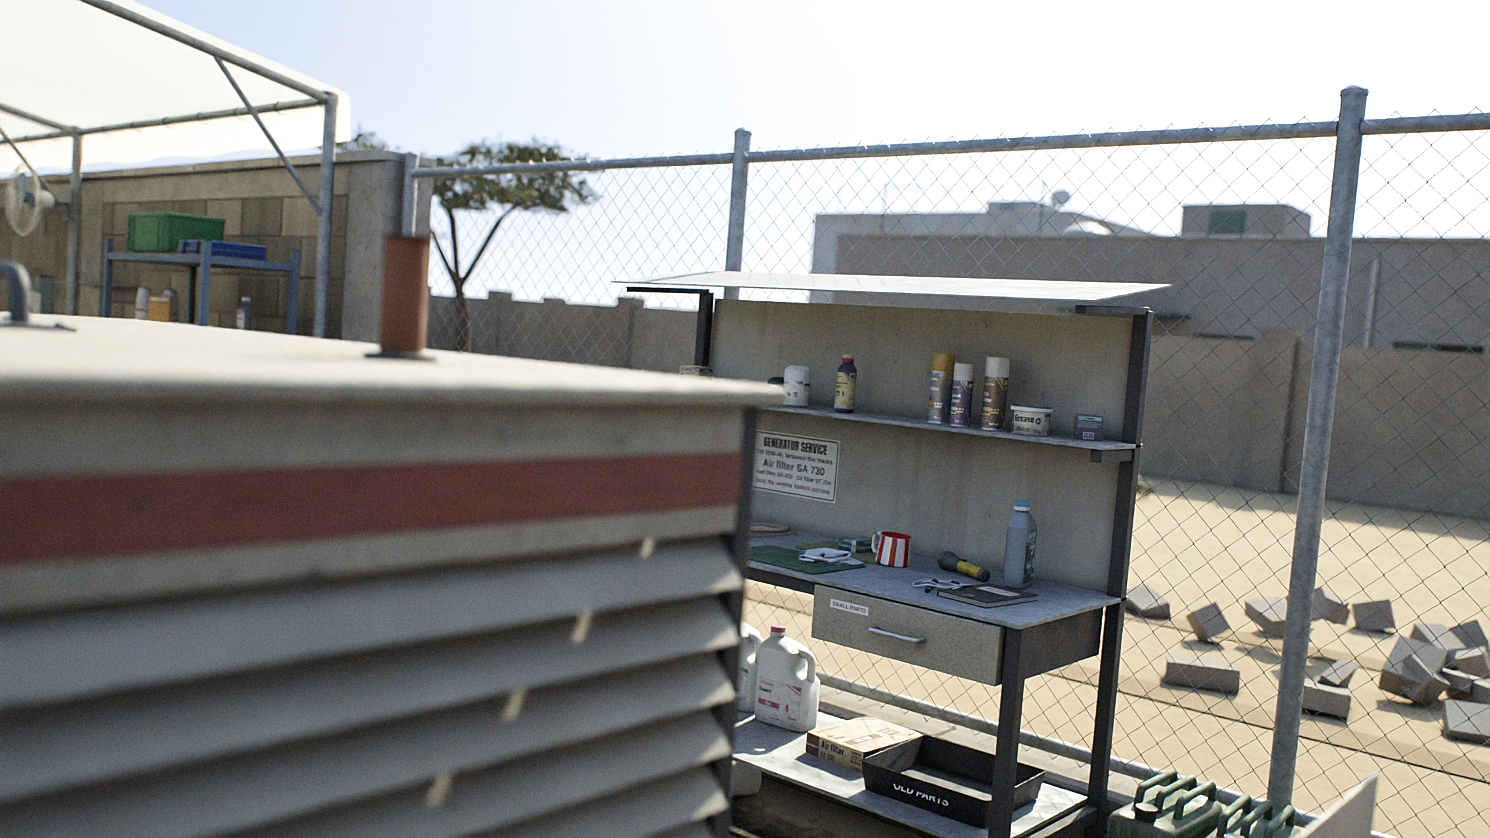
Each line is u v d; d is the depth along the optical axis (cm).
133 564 87.6
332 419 98.2
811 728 377.4
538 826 120.5
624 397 119.3
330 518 98.9
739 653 139.6
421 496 105.2
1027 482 350.4
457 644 111.6
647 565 127.9
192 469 90.0
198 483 90.4
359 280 576.2
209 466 91.0
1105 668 331.6
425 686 106.9
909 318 375.8
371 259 569.6
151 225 591.8
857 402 388.5
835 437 394.2
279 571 96.1
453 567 111.1
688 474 130.1
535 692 119.3
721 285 368.4
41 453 82.2
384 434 101.9
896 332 378.9
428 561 106.5
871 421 356.3
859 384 388.0
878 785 326.8
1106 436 335.0
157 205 711.9
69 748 85.3
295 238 614.3
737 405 132.5
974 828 309.0
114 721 88.3
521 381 110.2
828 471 396.0
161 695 91.5
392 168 564.4
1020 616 296.3
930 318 371.0
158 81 599.7
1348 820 161.2
